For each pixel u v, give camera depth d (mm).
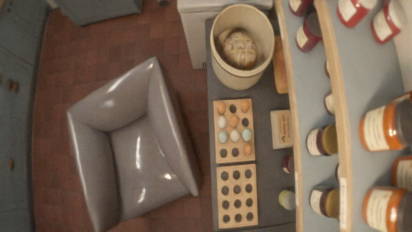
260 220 922
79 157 1054
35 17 1718
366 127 303
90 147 1107
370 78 347
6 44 1288
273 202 933
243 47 928
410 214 199
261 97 1009
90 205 1011
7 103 1356
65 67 1911
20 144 1533
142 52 1910
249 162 964
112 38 1943
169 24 1950
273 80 1022
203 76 1864
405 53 329
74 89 1869
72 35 1970
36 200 1688
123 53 1914
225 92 1015
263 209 929
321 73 609
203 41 1394
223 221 924
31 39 1693
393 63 353
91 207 1011
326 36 374
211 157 970
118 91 1117
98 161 1122
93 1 1615
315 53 620
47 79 1897
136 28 1954
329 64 374
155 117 1113
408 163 268
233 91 1015
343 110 338
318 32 510
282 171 955
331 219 540
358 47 357
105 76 1882
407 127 219
